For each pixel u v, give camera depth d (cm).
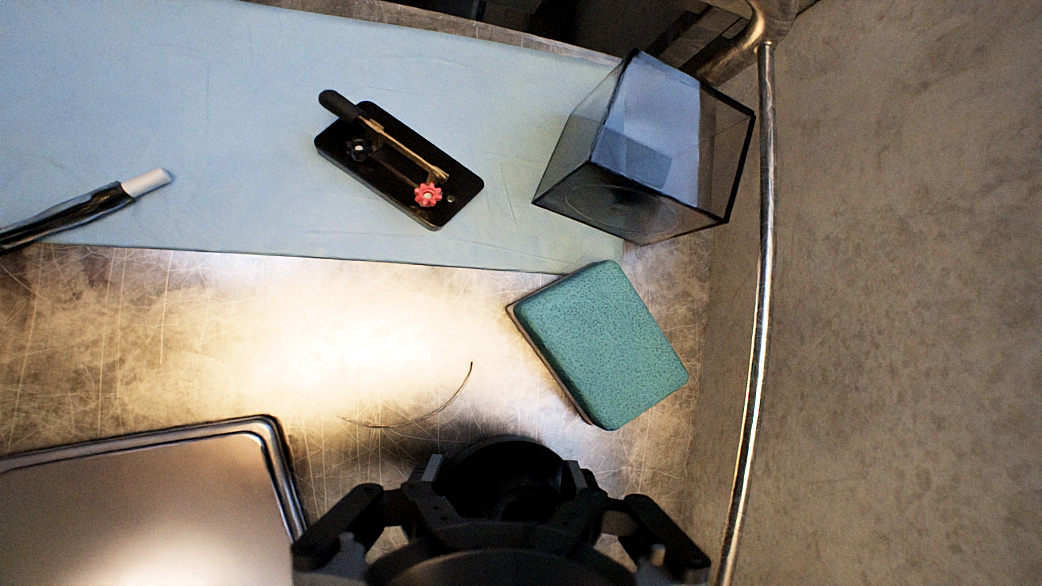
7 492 16.9
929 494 20.0
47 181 18.9
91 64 19.6
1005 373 18.0
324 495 22.2
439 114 24.7
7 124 18.5
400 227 23.9
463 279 24.9
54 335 18.8
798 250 30.6
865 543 22.4
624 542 17.9
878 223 24.8
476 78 25.4
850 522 23.5
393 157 22.8
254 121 21.8
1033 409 16.9
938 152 21.6
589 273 23.8
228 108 21.4
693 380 28.9
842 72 27.7
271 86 22.1
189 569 18.7
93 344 19.3
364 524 17.6
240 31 21.6
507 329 25.5
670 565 14.1
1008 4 19.6
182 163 20.7
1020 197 18.2
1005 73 19.3
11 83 18.6
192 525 18.9
